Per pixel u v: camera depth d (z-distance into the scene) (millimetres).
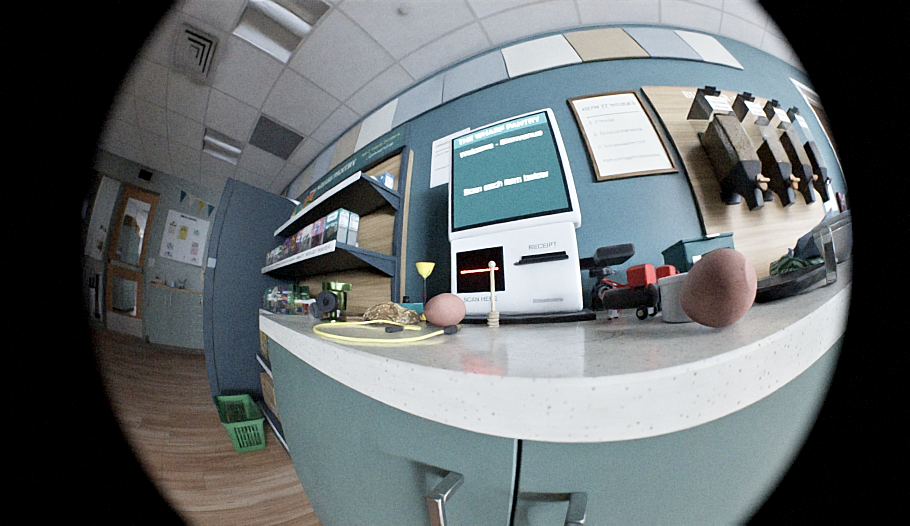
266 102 1057
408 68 1160
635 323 210
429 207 970
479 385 105
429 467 130
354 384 150
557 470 91
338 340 189
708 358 54
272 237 1394
